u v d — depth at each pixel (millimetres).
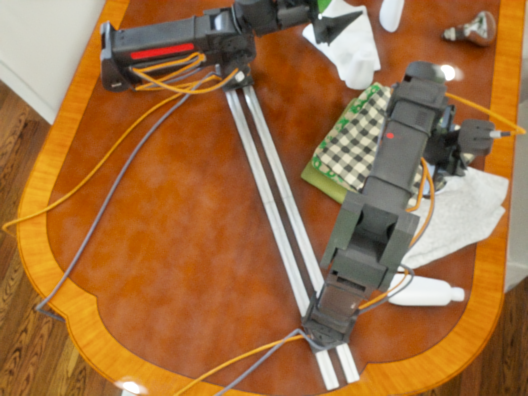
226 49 1054
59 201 1121
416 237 834
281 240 1061
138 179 1139
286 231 1086
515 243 1320
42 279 1065
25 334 1777
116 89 1123
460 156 893
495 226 1075
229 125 1180
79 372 1727
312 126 1173
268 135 1145
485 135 785
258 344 1005
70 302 1046
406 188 618
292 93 1206
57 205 1123
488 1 1282
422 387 968
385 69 1221
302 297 1018
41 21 1192
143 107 1205
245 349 1003
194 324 1023
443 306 1020
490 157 1132
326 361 971
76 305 1044
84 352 1010
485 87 1195
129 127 1187
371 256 628
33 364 1741
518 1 1280
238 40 1033
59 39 1247
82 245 1082
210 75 1188
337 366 986
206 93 1213
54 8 1221
